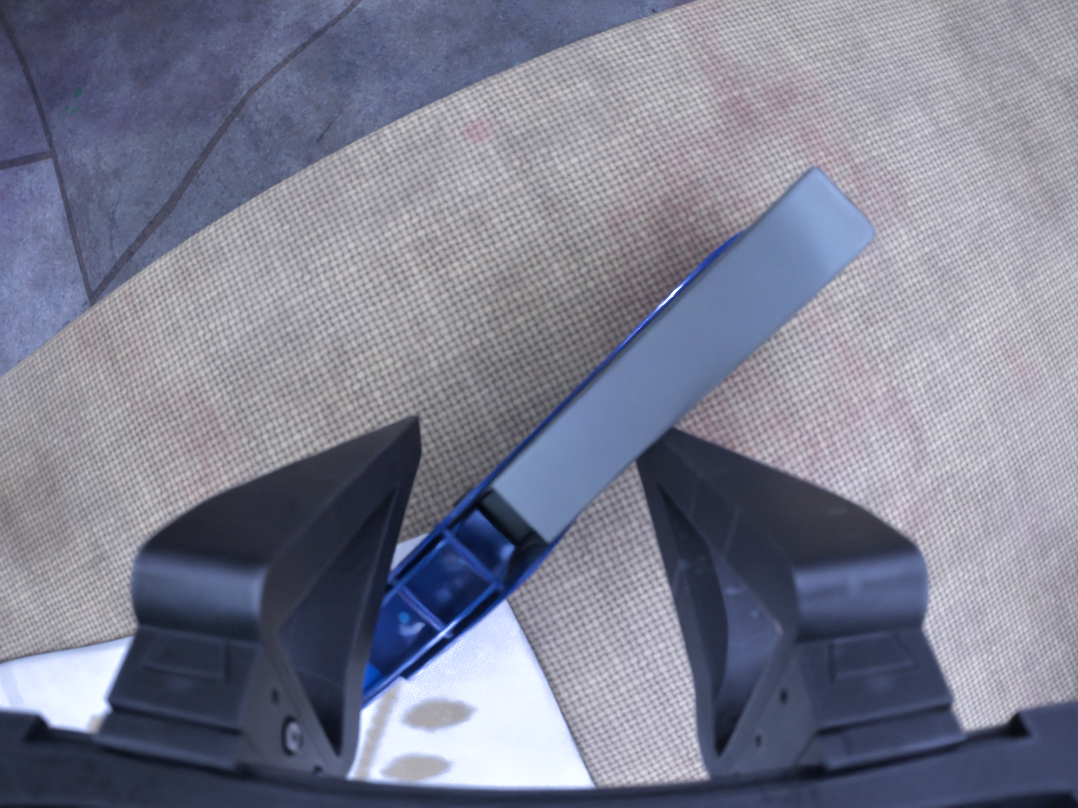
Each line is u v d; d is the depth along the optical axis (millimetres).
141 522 191
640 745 192
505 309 197
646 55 201
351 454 114
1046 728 59
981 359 200
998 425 199
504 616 191
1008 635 197
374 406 195
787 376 197
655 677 193
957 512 197
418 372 195
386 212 198
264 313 195
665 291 198
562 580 194
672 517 125
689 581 114
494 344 196
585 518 195
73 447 191
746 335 116
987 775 55
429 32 1020
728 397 196
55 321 984
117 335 193
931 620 196
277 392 194
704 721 103
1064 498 199
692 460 112
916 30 205
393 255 197
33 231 990
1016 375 200
